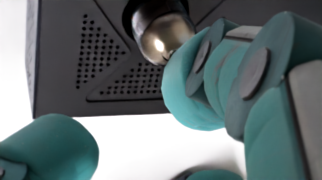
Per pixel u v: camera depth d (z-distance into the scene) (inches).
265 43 2.99
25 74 10.60
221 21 4.22
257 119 2.58
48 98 8.94
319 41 2.70
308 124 2.21
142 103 9.54
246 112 2.85
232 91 3.20
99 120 11.82
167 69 5.02
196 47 4.60
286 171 2.15
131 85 9.28
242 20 8.99
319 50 2.67
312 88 2.38
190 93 4.24
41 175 5.01
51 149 5.18
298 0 9.04
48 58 8.47
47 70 8.60
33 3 8.42
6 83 10.62
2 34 9.94
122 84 9.22
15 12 9.74
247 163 2.53
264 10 8.98
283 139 2.30
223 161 13.72
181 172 13.57
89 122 11.78
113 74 9.04
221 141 13.25
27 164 4.99
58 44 8.36
